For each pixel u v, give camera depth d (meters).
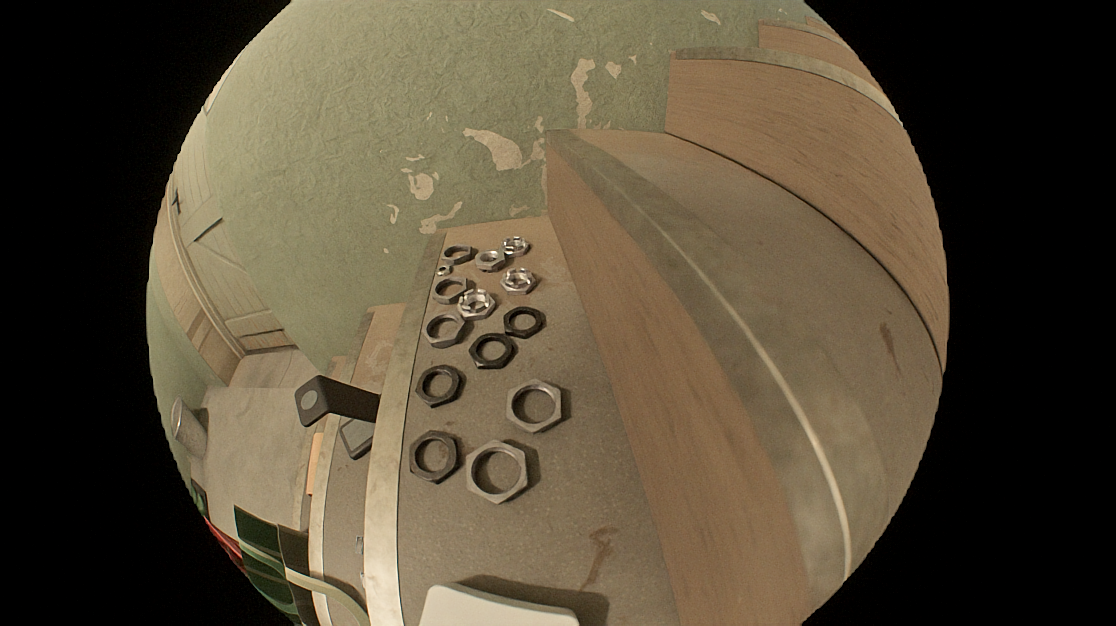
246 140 0.284
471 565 0.158
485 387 0.286
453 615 0.107
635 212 0.168
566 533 0.181
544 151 0.491
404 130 0.412
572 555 0.167
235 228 0.402
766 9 0.218
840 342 0.080
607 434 0.245
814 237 0.154
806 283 0.110
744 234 0.146
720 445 0.105
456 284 0.415
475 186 0.518
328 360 0.781
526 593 0.143
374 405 0.411
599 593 0.141
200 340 0.630
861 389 0.061
